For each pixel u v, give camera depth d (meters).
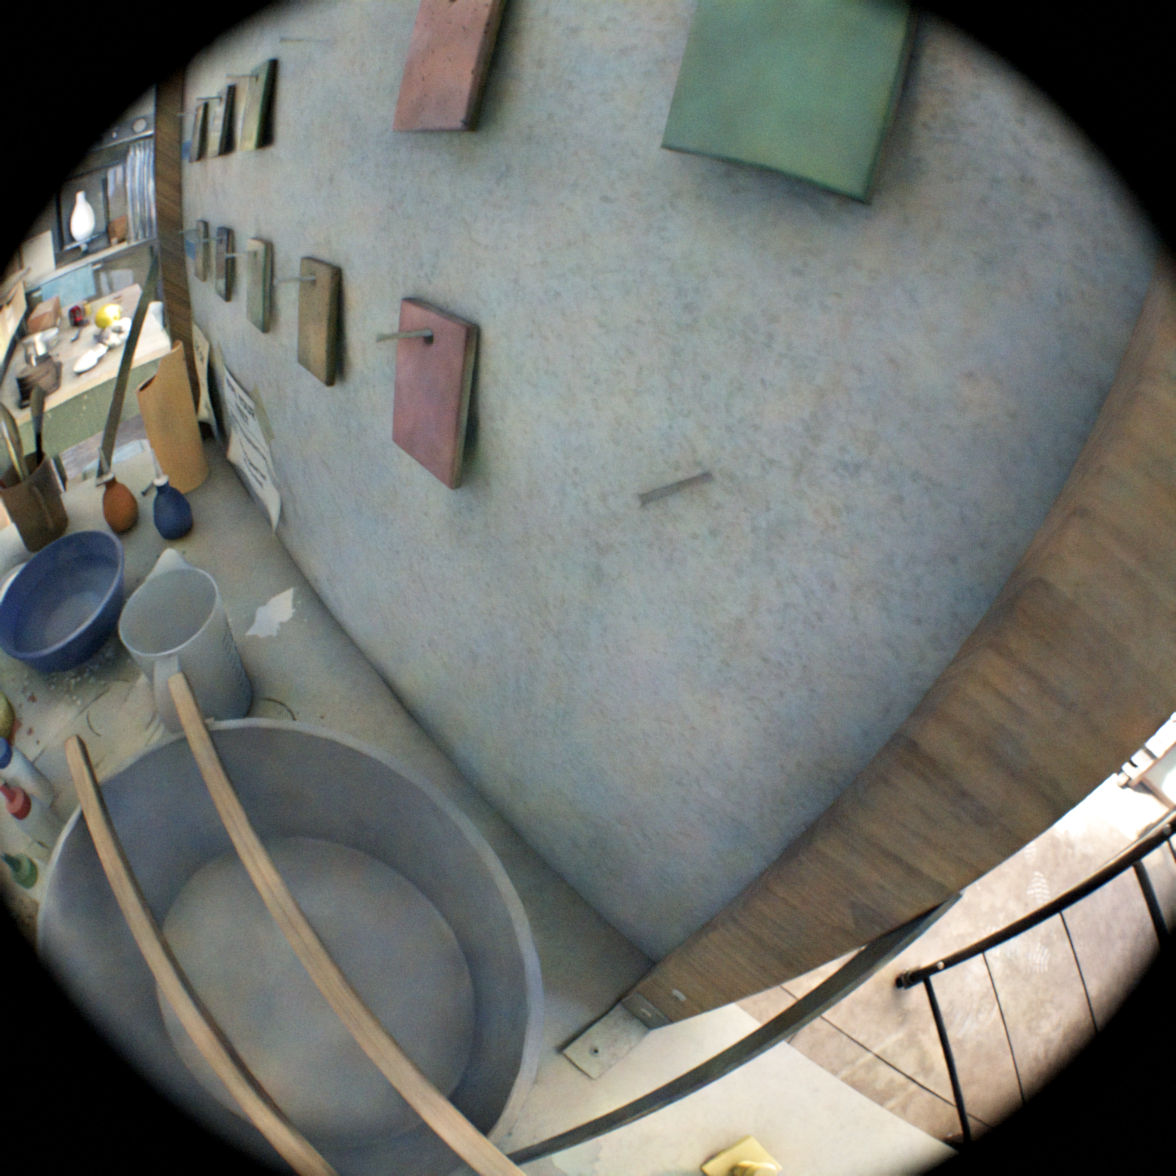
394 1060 0.208
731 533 0.166
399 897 0.386
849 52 0.069
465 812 0.448
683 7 0.091
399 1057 0.209
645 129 0.120
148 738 0.431
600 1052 0.317
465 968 0.354
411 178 0.192
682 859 0.270
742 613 0.176
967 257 0.086
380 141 0.194
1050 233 0.070
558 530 0.225
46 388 0.839
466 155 0.166
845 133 0.080
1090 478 0.062
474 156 0.164
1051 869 1.184
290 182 0.269
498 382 0.211
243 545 0.627
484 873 0.315
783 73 0.081
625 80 0.114
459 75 0.134
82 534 0.502
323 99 0.208
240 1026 0.278
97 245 1.981
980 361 0.095
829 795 0.180
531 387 0.199
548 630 0.262
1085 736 0.073
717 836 0.238
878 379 0.115
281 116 0.246
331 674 0.523
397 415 0.254
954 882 0.106
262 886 0.260
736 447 0.151
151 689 0.468
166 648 0.443
